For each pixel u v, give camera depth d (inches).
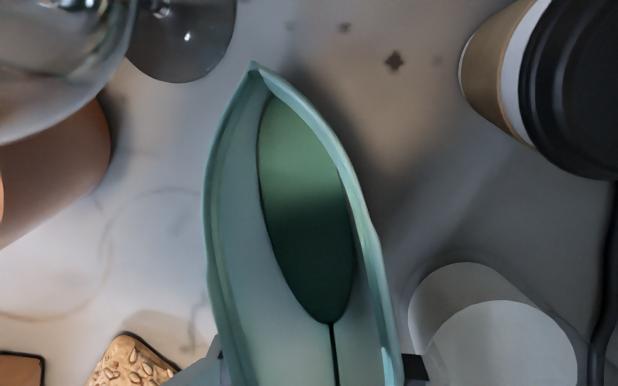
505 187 9.71
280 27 8.98
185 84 9.36
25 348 11.23
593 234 9.93
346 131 9.50
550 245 10.03
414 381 6.21
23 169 6.68
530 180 9.65
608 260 9.86
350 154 9.63
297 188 9.68
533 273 10.23
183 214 10.16
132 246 10.42
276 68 9.19
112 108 9.55
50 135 7.42
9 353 11.28
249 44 9.09
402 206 9.91
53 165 7.44
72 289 10.77
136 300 10.80
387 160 9.64
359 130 9.48
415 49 9.00
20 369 10.76
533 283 10.29
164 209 10.14
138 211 10.17
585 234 9.93
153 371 10.67
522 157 9.52
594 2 4.88
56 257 10.55
